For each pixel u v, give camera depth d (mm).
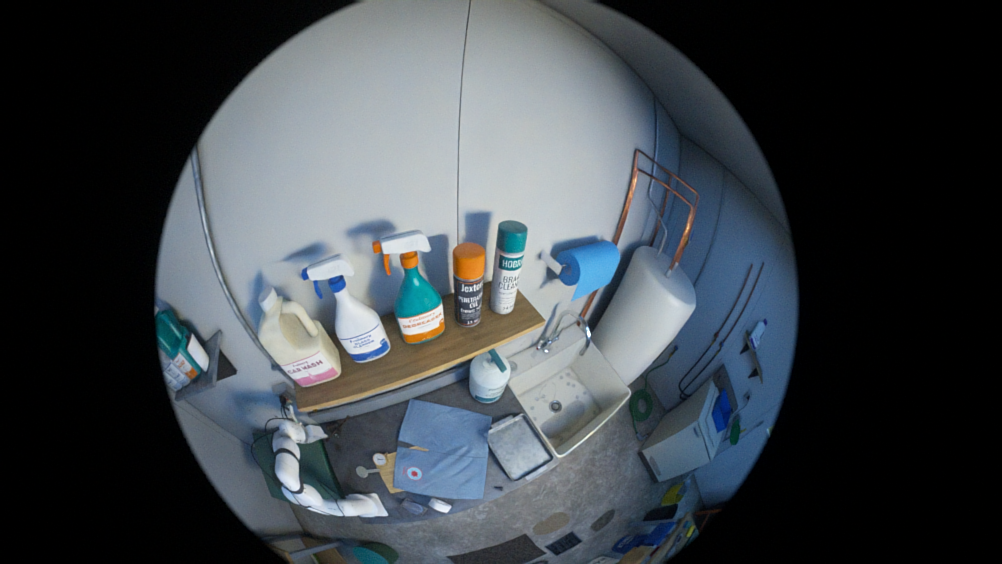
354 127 241
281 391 485
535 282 811
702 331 1060
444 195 439
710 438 388
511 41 153
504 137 391
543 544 692
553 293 932
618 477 1116
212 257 126
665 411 1502
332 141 236
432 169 385
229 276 215
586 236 777
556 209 612
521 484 649
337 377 434
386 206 394
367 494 532
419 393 916
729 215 440
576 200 622
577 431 1103
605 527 646
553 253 748
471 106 308
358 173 315
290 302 303
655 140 535
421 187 402
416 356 498
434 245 515
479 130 359
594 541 522
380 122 261
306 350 338
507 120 359
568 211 641
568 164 509
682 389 1290
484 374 800
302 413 669
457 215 494
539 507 1061
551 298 952
